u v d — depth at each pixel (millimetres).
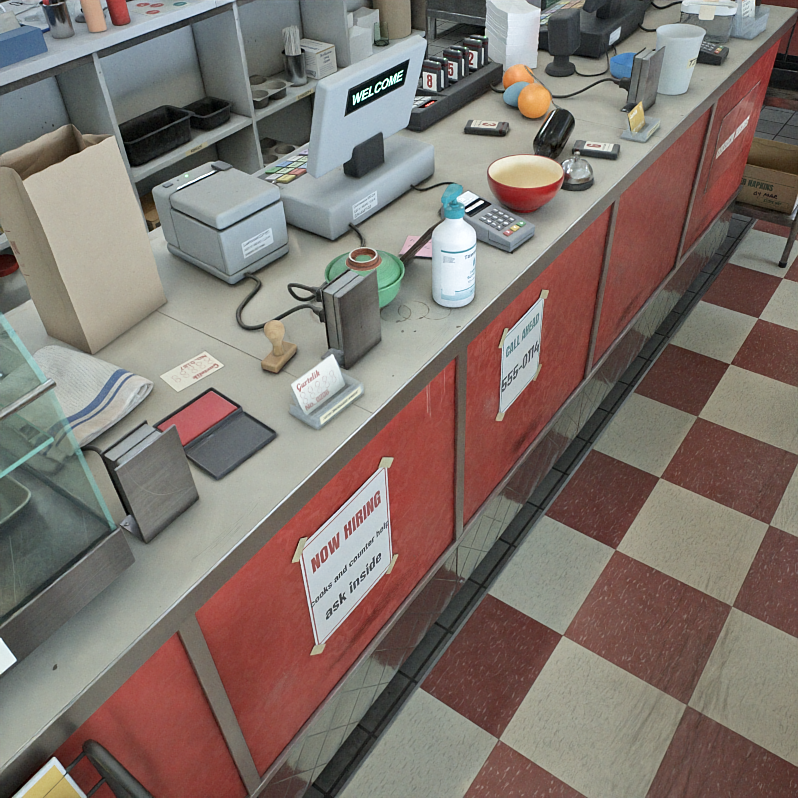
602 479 2207
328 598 1275
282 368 1195
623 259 1950
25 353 703
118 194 1181
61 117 2633
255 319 1295
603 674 1768
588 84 2011
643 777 1597
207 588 925
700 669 1767
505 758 1638
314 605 1243
